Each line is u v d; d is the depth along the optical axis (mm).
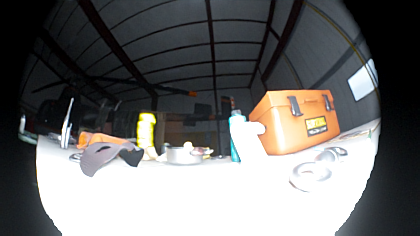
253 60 6609
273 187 91
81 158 98
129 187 105
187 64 7283
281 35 3174
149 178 166
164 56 6525
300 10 1484
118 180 119
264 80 6213
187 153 353
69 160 106
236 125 283
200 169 277
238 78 8698
